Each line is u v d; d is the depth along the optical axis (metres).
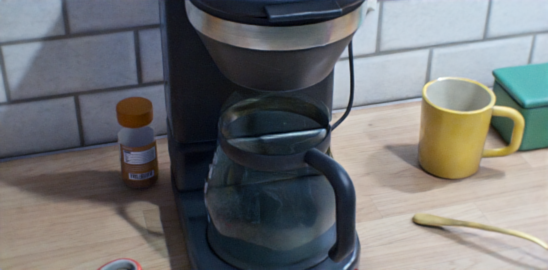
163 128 1.076
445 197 0.981
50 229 0.928
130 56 1.011
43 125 1.027
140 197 0.977
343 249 0.765
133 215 0.949
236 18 0.664
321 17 0.642
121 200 0.972
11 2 0.936
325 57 0.700
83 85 1.014
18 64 0.977
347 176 0.739
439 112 0.963
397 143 1.073
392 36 1.098
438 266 0.884
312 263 0.825
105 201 0.970
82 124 1.043
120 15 0.980
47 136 1.037
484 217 0.951
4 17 0.943
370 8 1.051
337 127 1.103
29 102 1.008
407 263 0.887
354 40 1.085
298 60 0.687
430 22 1.103
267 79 0.706
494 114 0.984
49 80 0.998
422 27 1.104
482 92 1.005
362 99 1.138
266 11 0.641
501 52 1.161
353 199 0.740
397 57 1.118
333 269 0.823
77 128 1.044
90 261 0.886
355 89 1.126
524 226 0.939
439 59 1.138
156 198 0.975
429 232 0.929
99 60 1.002
